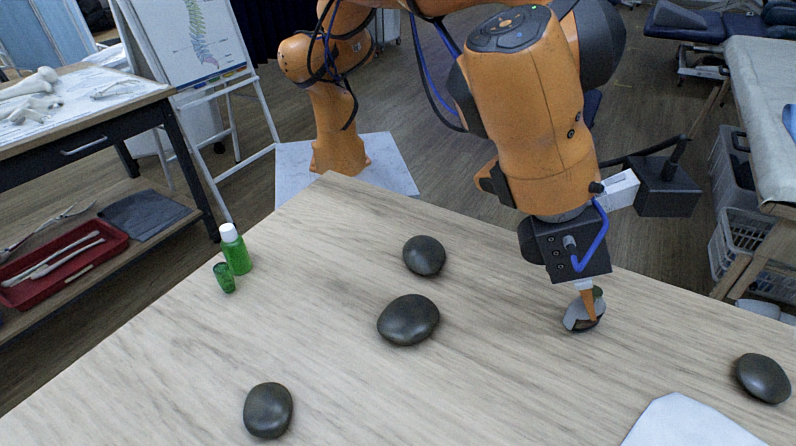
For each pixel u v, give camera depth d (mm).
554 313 539
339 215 712
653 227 2037
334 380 466
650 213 370
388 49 4547
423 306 522
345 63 952
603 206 397
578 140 341
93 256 1590
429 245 613
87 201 1893
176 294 571
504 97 315
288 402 429
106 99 1403
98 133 1346
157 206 1849
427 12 540
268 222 699
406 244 623
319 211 722
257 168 2527
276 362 485
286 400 430
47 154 1239
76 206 1862
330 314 541
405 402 445
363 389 457
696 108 3188
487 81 317
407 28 5296
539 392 453
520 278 589
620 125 2961
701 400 444
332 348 500
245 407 427
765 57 2013
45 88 1422
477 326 524
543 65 298
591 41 370
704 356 486
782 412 432
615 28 370
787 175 1151
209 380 468
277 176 1136
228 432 421
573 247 383
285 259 626
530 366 478
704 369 473
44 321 1390
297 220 702
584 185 358
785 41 2231
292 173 1148
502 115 327
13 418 435
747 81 1756
